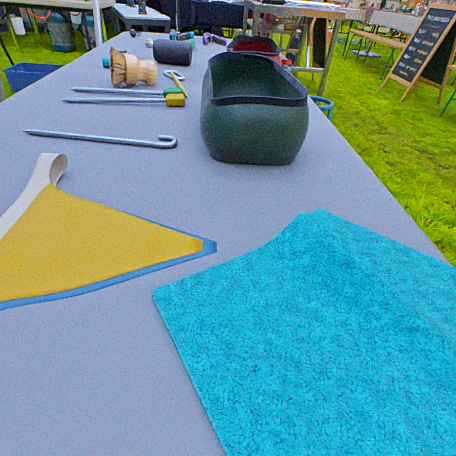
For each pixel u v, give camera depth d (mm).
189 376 178
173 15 4430
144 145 411
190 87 657
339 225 301
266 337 199
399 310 205
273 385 175
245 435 155
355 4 5152
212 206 316
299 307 220
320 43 3378
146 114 509
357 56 5284
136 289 225
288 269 247
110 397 167
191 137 449
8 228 265
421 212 1667
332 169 403
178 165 379
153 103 556
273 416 163
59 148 390
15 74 2581
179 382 176
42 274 229
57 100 530
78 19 5011
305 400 170
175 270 243
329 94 3415
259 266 248
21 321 198
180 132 461
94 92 580
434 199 1756
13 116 460
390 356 195
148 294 223
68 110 497
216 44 1137
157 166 373
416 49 3361
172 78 690
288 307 219
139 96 582
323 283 233
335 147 462
